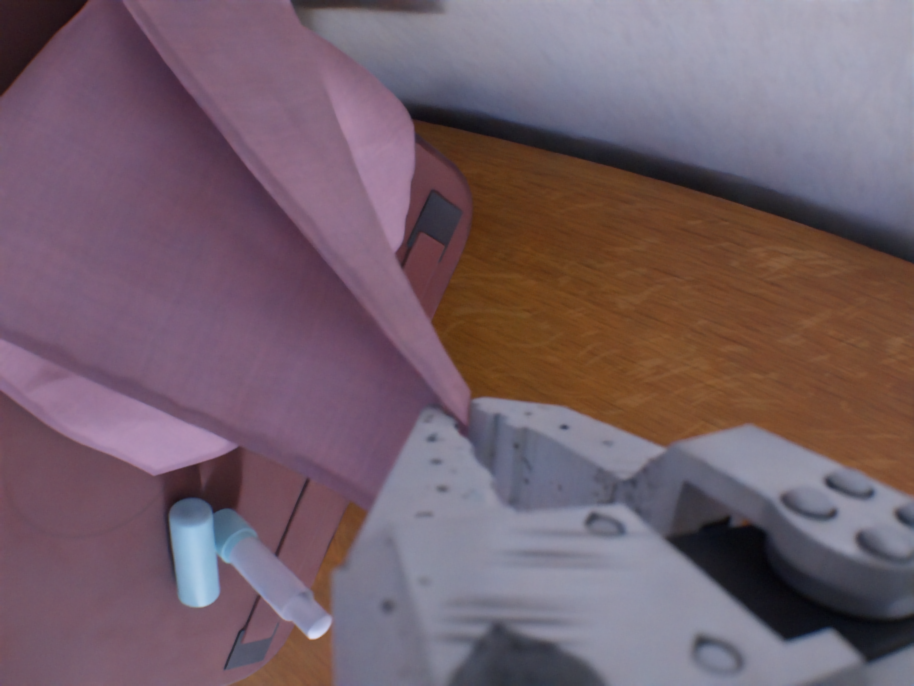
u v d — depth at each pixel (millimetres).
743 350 358
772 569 61
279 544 310
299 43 168
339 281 151
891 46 185
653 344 390
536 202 456
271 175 123
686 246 388
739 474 67
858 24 185
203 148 155
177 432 207
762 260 360
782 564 58
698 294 379
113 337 136
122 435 200
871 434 308
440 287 330
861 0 173
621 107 368
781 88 256
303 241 156
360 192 145
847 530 55
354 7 390
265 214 156
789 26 210
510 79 406
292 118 141
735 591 57
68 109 135
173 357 138
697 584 52
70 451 199
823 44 208
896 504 60
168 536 250
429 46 408
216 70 132
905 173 261
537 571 53
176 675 285
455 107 521
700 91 300
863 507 59
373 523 72
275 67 149
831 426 322
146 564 245
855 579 50
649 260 401
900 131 232
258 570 243
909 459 294
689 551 64
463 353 467
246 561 247
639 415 386
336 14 415
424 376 117
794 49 222
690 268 385
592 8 271
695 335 376
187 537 237
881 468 302
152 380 136
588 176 436
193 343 139
